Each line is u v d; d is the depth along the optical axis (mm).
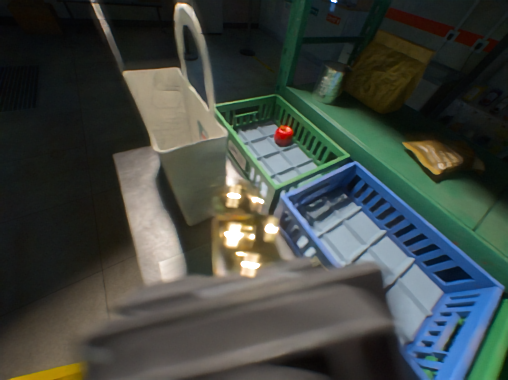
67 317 928
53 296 969
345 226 535
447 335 353
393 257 497
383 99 647
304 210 539
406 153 551
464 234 410
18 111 1759
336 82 616
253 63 3323
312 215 543
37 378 509
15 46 2499
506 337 313
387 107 657
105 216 1265
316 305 54
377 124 635
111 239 1180
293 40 611
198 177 361
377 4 739
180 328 57
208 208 466
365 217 566
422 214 468
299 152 712
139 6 3288
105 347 57
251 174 608
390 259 493
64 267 1054
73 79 2215
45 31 2833
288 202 421
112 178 1455
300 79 3180
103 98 2070
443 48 1727
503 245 391
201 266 427
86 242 1149
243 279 77
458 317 376
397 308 62
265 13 4427
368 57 669
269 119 809
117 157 592
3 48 2423
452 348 311
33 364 819
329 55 3461
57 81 2144
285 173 632
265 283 67
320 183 488
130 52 2887
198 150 312
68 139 1635
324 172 555
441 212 432
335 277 62
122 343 55
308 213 531
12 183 1315
